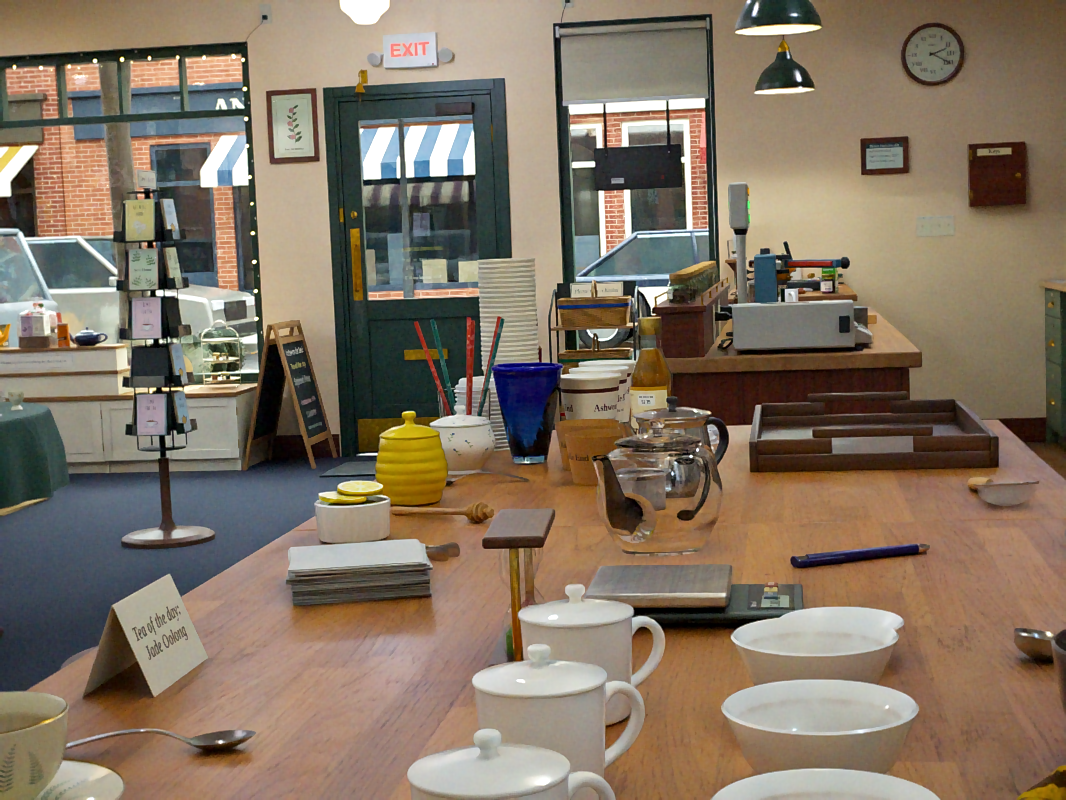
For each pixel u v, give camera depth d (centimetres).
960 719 104.4
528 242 971.9
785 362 416.9
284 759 101.8
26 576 659.7
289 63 981.5
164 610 124.4
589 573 154.6
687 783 94.3
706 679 116.2
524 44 960.9
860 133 939.1
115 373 958.0
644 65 955.4
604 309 934.7
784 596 134.7
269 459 997.9
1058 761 95.5
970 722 103.7
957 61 925.6
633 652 124.5
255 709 113.1
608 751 93.8
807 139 943.6
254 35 982.8
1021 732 101.2
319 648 129.7
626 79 957.6
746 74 944.8
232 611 144.4
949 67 926.6
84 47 998.3
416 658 125.4
